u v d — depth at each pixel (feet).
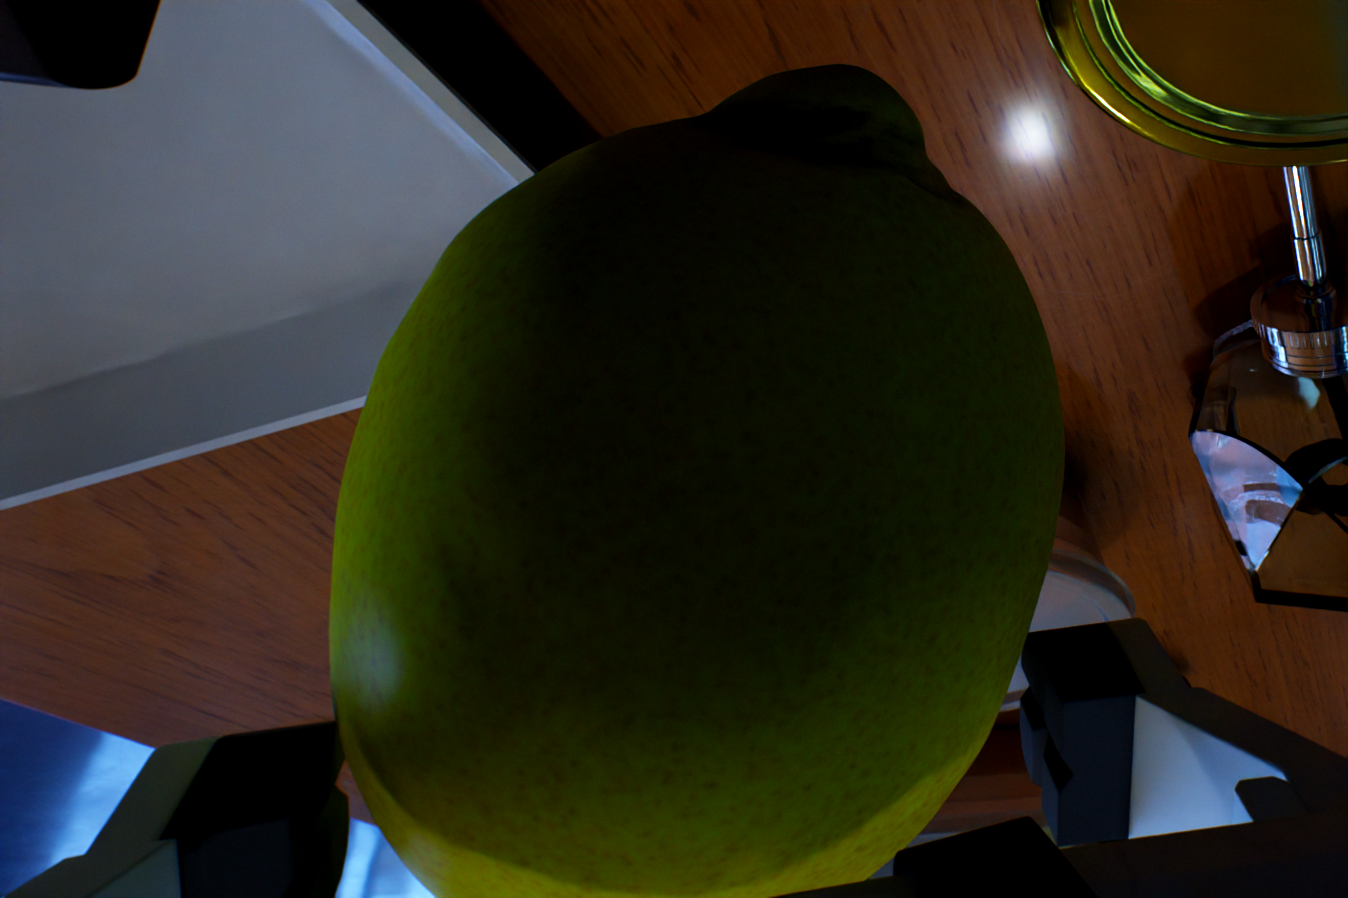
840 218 0.412
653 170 0.420
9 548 1.319
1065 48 0.500
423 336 0.415
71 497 1.262
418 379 0.405
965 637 0.422
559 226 0.409
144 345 1.080
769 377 0.381
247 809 0.415
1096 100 0.524
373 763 0.407
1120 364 1.243
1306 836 0.365
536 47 0.889
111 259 1.001
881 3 0.881
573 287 0.391
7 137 0.904
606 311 0.386
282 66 0.871
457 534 0.382
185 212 0.968
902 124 0.462
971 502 0.414
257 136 0.917
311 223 0.986
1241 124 0.546
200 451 1.098
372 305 1.051
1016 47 0.921
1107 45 0.504
